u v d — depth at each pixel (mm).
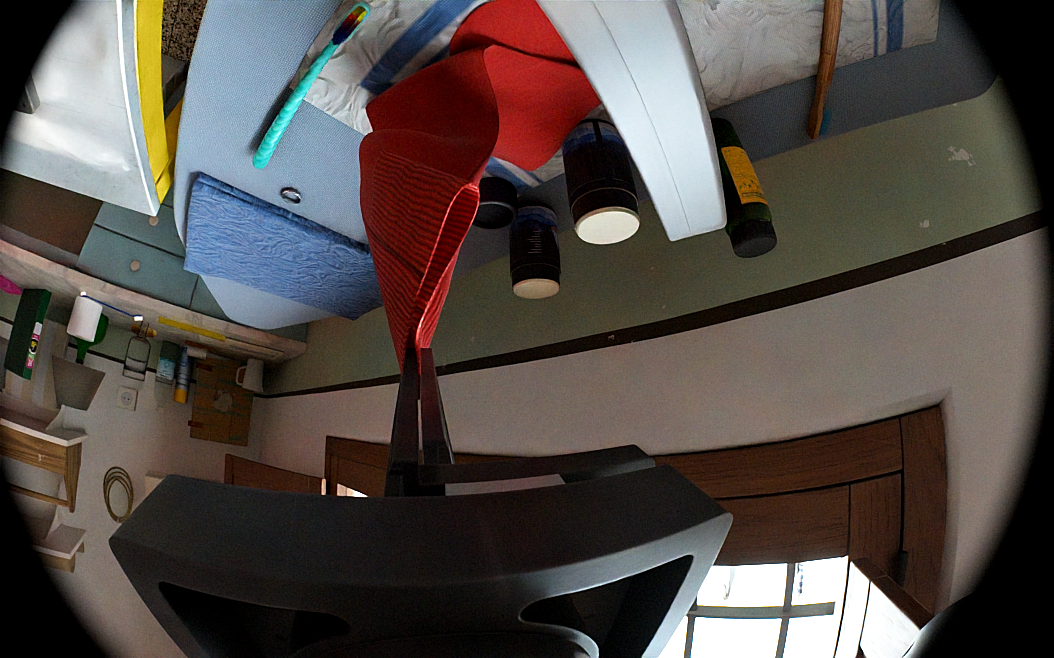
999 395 88
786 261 248
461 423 450
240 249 344
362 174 132
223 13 109
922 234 160
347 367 732
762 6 116
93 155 142
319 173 258
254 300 526
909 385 152
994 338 100
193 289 739
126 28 77
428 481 59
